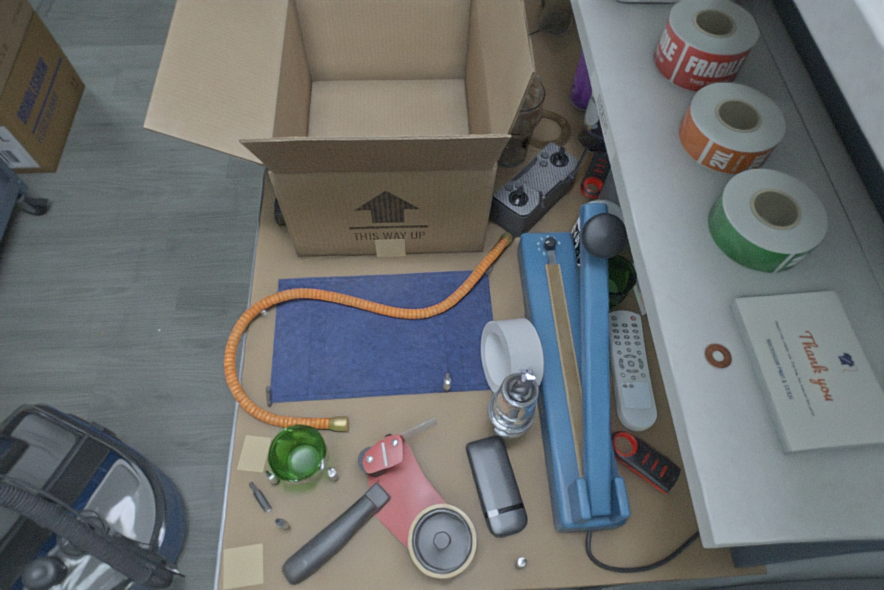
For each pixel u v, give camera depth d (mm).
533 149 1100
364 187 821
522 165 1081
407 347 897
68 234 2052
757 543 410
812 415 437
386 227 909
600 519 734
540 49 1232
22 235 2046
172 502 1466
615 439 826
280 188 814
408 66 1140
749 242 486
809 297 485
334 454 821
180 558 1570
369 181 810
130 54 2494
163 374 1816
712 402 452
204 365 1834
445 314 926
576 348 844
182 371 1823
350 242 940
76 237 2047
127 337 1872
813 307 481
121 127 2295
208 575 1553
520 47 717
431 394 866
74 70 2323
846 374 453
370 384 867
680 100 607
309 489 798
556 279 893
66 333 1873
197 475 1675
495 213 992
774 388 446
